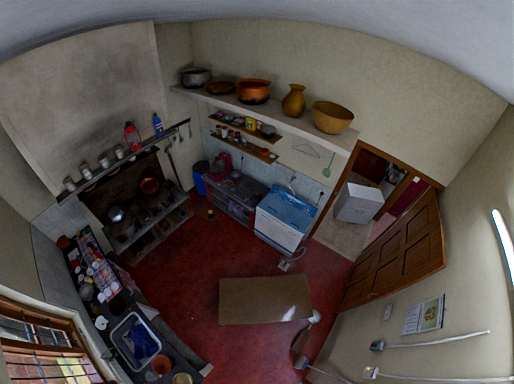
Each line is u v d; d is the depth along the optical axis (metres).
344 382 1.025
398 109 1.306
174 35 1.911
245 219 3.417
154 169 2.832
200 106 2.926
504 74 0.268
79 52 0.858
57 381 0.940
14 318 0.520
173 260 2.777
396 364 0.765
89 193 1.775
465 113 0.921
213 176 3.010
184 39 2.060
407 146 1.424
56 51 0.711
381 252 2.018
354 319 1.782
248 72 2.020
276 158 2.499
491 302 0.419
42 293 0.902
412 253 1.316
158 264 2.693
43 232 1.508
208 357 1.859
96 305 1.436
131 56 1.229
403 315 1.056
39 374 0.793
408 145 1.413
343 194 3.349
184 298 2.384
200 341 1.995
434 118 1.130
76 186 1.272
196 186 3.648
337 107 1.613
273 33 1.549
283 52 1.632
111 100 1.297
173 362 1.232
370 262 2.182
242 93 1.749
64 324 1.012
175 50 2.061
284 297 2.138
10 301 0.563
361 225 3.508
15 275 0.705
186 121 2.910
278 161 2.615
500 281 0.423
